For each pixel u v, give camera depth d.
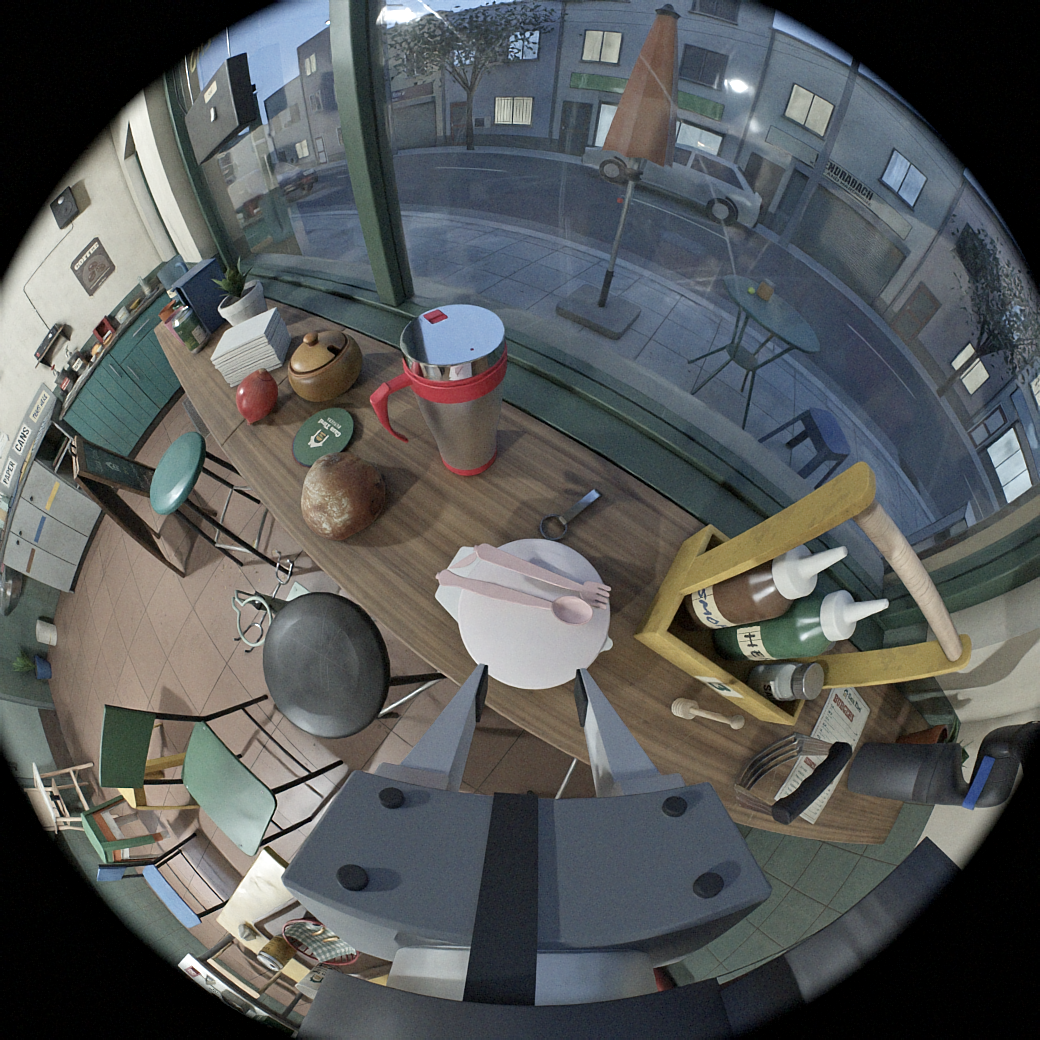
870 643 0.306
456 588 0.293
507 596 0.263
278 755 0.919
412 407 0.415
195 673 0.988
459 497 0.368
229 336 0.383
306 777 0.725
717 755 0.264
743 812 0.228
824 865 0.209
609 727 0.109
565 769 1.008
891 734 0.231
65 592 0.878
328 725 0.483
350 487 0.309
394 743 1.013
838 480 0.121
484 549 0.268
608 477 0.387
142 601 1.062
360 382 0.432
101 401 0.897
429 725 1.054
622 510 0.371
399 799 0.052
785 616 0.204
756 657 0.243
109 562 1.098
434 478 0.376
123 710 0.304
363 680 0.524
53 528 0.649
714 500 0.385
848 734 0.249
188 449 0.695
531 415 0.424
